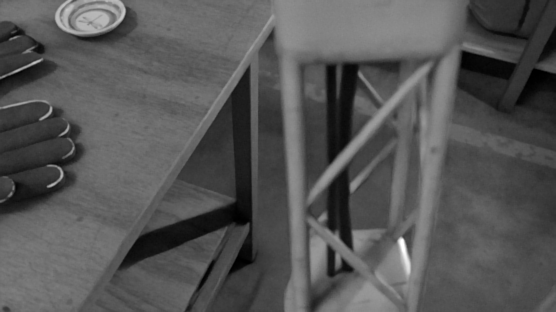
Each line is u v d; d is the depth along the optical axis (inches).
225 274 47.52
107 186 23.66
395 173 15.43
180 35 30.64
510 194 63.73
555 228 60.83
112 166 24.39
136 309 43.66
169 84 27.99
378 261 16.01
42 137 24.40
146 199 23.28
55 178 22.90
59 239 21.87
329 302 14.89
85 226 22.31
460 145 68.51
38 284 20.58
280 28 9.87
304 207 12.22
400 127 14.48
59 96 27.16
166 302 44.13
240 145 42.55
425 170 11.73
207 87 27.94
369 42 9.76
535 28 63.16
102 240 21.91
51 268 21.03
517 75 67.77
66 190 23.45
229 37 30.67
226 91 28.28
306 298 14.02
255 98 39.39
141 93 27.49
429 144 11.31
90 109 26.65
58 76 28.11
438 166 11.54
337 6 9.36
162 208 50.06
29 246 21.62
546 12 60.70
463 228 60.43
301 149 11.26
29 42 28.74
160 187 23.84
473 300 54.85
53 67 28.55
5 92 27.22
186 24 31.32
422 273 13.48
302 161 11.45
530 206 62.70
